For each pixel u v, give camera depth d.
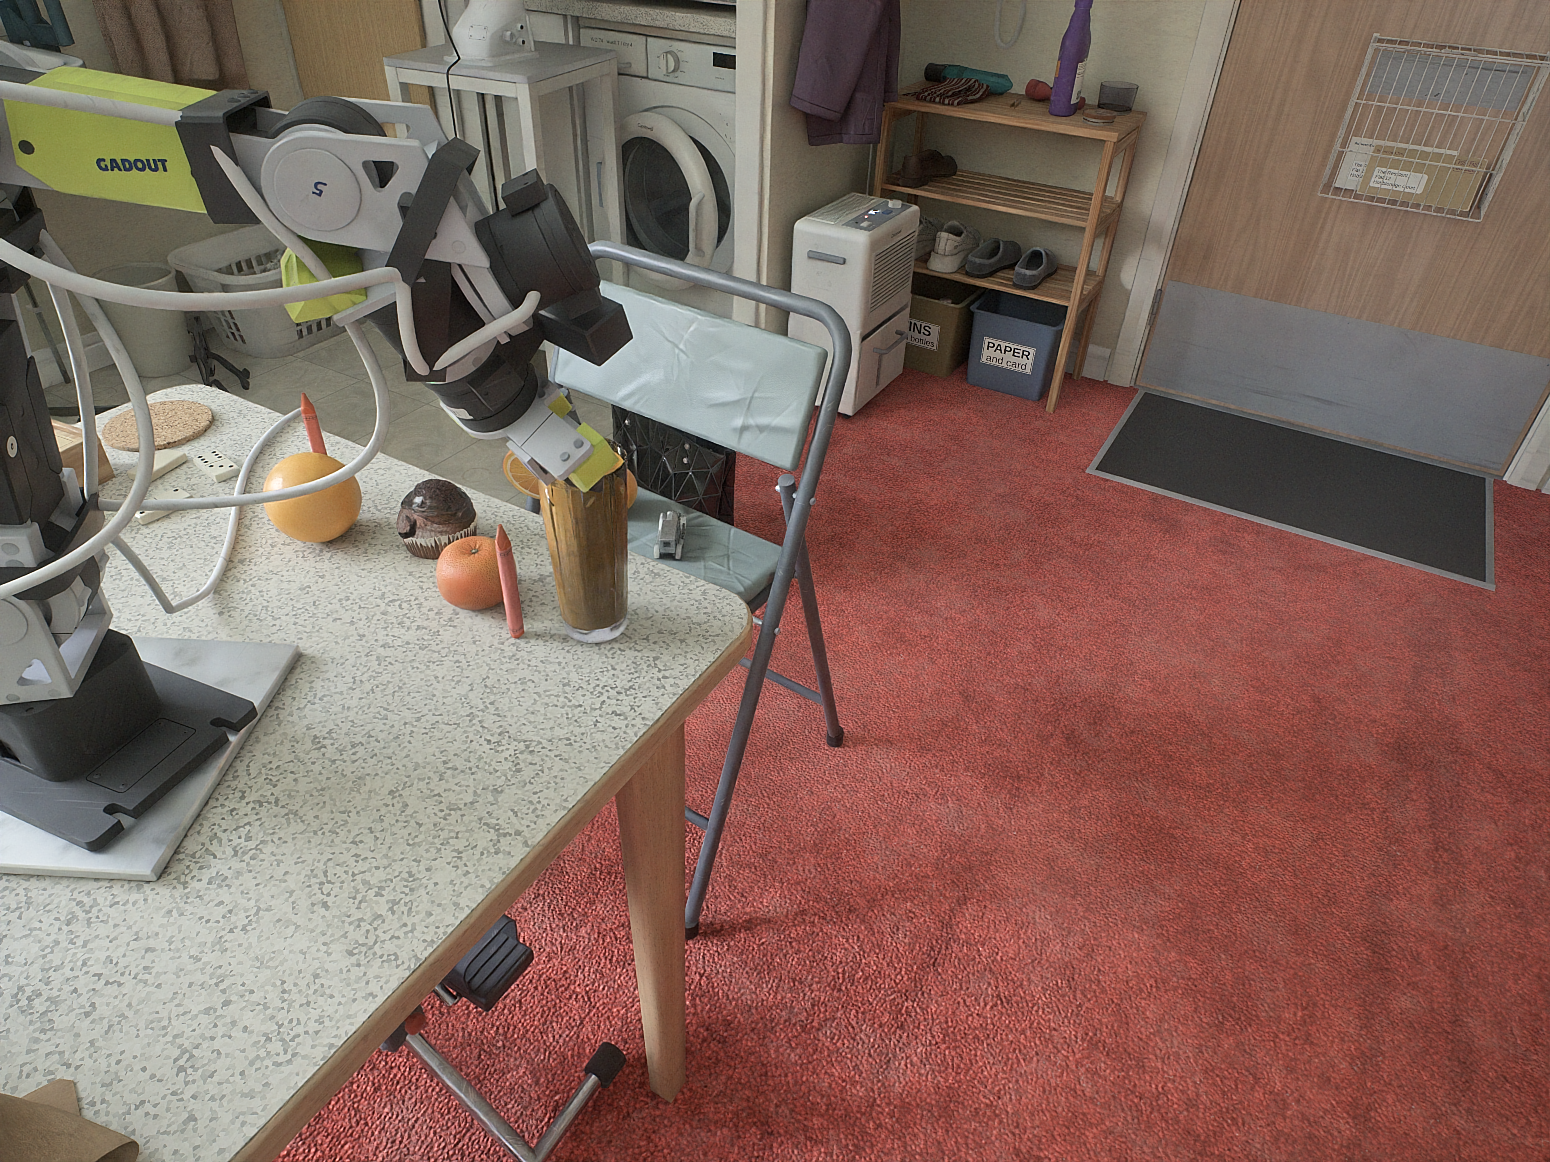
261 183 0.449
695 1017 1.295
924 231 2.743
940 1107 1.214
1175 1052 1.280
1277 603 2.055
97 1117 0.474
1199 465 2.497
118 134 0.431
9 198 0.493
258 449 0.964
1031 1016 1.312
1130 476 2.442
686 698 0.722
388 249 0.476
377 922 0.563
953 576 2.091
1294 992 1.353
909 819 1.569
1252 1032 1.305
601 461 0.577
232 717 0.661
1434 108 2.197
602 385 1.303
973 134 2.728
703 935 1.392
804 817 1.565
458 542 0.780
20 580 0.521
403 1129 1.172
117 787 0.611
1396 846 1.559
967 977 1.354
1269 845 1.552
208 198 0.450
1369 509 2.356
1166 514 2.315
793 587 2.042
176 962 0.539
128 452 0.963
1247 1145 1.190
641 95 2.579
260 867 0.590
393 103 0.506
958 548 2.175
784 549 1.212
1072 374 2.880
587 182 2.805
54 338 2.614
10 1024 0.509
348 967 0.540
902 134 2.828
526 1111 1.193
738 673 1.827
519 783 0.648
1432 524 2.313
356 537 0.863
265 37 2.834
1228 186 2.478
